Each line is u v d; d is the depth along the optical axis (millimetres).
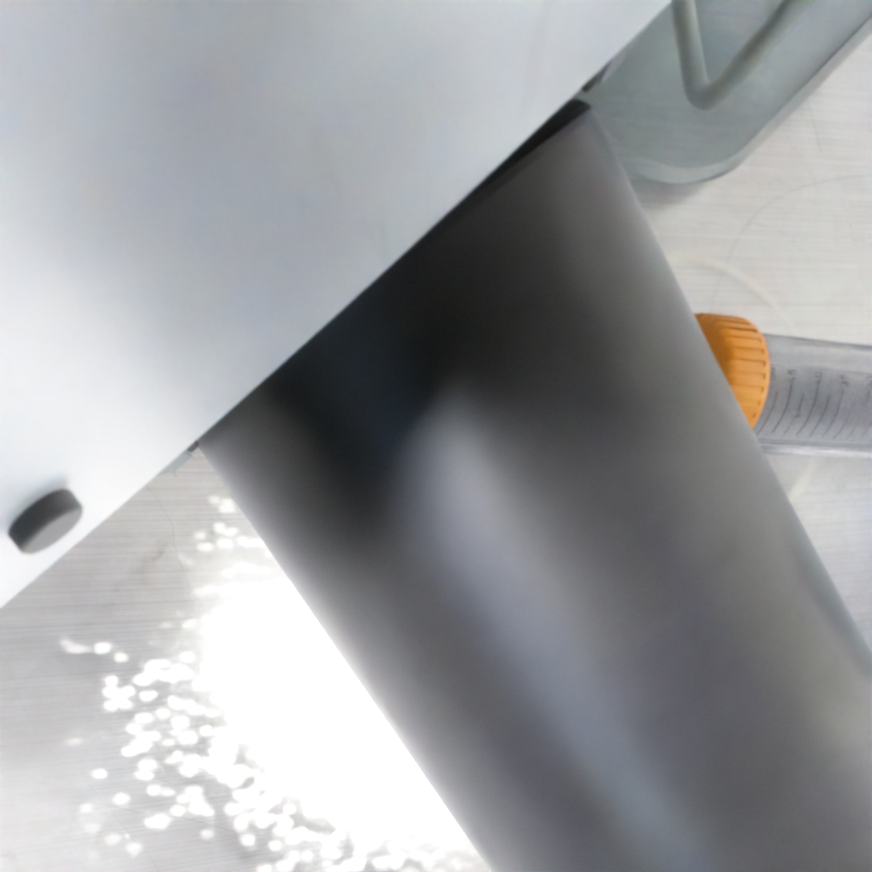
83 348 72
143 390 85
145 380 84
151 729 261
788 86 378
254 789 268
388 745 283
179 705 264
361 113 72
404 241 98
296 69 63
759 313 358
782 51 379
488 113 88
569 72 93
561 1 81
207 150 63
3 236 56
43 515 89
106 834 253
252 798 267
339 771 277
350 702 281
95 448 88
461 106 83
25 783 248
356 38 65
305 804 272
